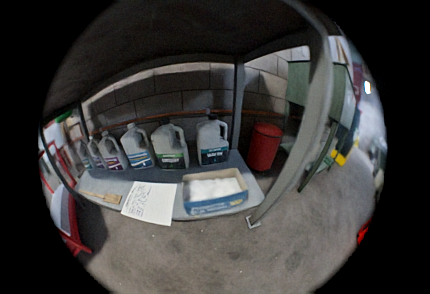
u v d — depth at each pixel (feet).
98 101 1.438
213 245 1.149
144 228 1.222
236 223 1.491
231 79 2.034
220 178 1.408
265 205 1.067
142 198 1.225
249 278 0.544
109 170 1.592
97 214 0.952
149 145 1.777
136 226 1.200
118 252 0.547
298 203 1.580
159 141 1.449
